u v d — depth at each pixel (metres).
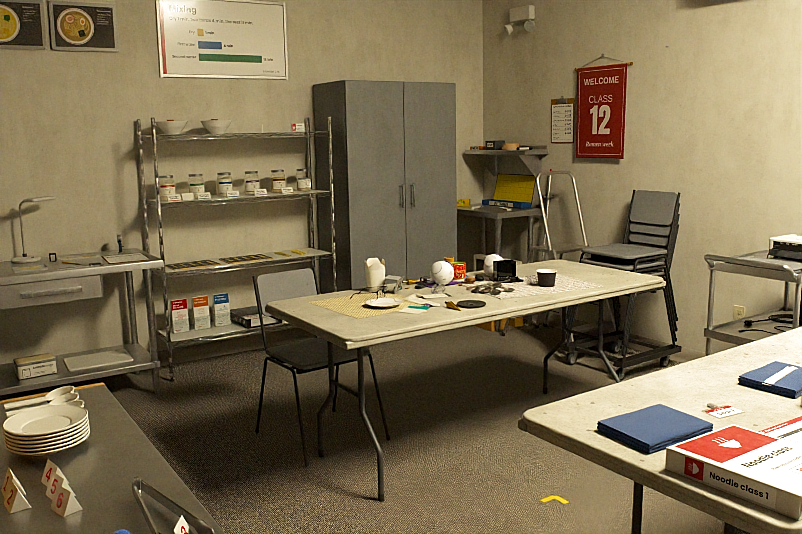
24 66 4.190
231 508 2.954
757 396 2.000
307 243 5.349
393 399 4.164
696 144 4.451
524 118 5.679
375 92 4.950
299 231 5.301
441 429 3.723
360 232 5.029
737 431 1.681
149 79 4.590
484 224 6.040
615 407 1.952
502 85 5.844
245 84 4.938
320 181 5.255
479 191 6.163
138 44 4.524
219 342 5.072
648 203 4.687
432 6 5.672
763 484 1.401
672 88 4.547
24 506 1.129
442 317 2.965
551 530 2.740
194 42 4.708
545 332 5.497
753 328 3.552
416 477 3.201
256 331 5.217
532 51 5.524
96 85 4.422
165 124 4.463
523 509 2.902
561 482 3.121
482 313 3.025
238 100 4.926
